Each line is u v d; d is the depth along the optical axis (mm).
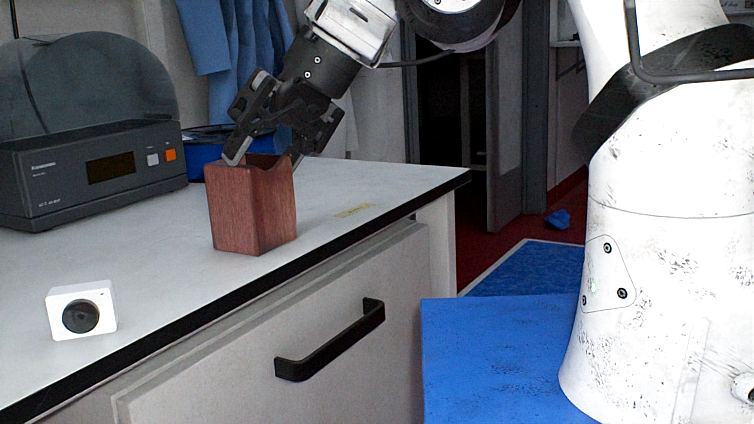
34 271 739
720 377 408
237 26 1604
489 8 582
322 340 881
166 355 707
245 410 766
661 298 409
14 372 519
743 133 380
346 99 1930
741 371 408
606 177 423
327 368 898
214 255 757
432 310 628
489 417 459
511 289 2894
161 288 670
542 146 3803
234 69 1569
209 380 712
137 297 651
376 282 982
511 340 563
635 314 422
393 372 1055
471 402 477
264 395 792
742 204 392
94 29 1375
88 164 918
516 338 566
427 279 1122
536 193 3892
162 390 658
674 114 382
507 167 3688
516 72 3655
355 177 1088
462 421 456
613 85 397
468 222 3856
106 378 541
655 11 406
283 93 703
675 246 401
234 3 1591
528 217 3885
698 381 407
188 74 1596
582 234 3546
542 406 468
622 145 407
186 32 1511
